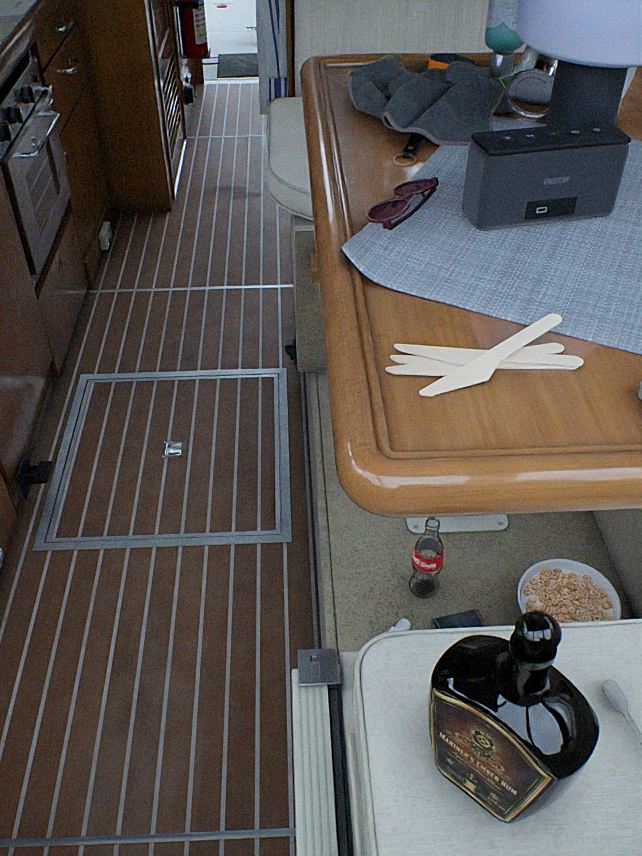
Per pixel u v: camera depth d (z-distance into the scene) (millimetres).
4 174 1753
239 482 1871
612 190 861
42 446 1961
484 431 625
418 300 765
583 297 766
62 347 2165
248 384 2144
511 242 845
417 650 771
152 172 2783
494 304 756
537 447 595
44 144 1869
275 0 1918
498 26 1167
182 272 2571
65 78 2262
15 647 1537
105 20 2439
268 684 1480
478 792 640
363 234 835
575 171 834
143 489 1854
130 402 2088
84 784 1338
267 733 1408
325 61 1267
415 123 1029
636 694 732
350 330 701
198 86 3877
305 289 1661
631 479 577
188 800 1319
